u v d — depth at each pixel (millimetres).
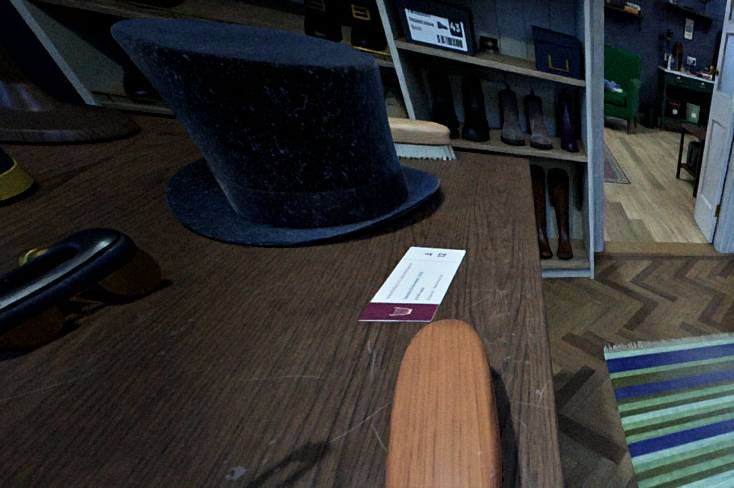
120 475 195
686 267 2551
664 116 5990
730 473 1360
